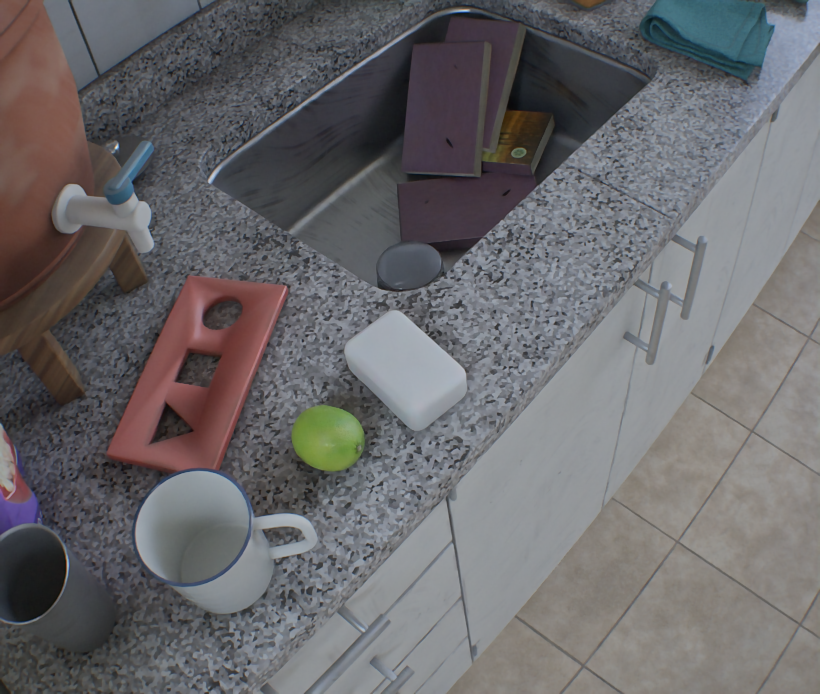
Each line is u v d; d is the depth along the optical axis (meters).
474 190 1.003
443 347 0.665
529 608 1.398
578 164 0.775
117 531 0.597
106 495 0.616
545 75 1.020
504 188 1.000
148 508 0.526
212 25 0.905
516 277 0.699
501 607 1.171
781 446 1.515
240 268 0.742
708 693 1.256
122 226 0.547
